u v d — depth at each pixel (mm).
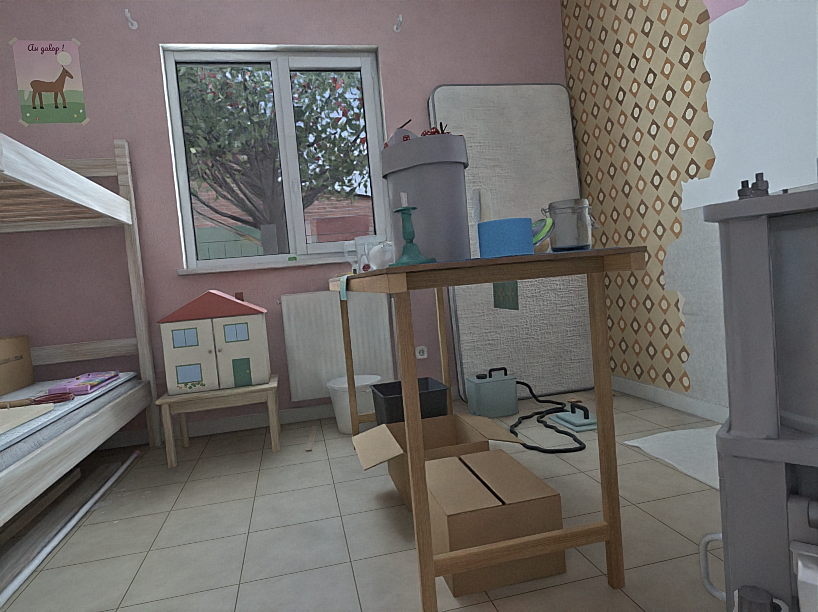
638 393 2919
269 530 1700
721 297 2297
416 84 3131
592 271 1187
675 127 2462
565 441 2302
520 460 2122
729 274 789
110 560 1594
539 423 2599
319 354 2977
